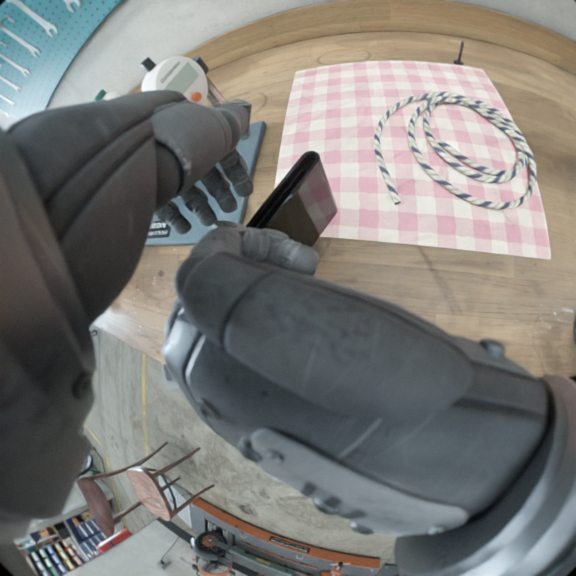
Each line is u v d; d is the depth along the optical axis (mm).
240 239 64
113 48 255
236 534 952
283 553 823
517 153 155
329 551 801
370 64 239
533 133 144
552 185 135
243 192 118
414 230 195
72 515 951
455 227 181
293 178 150
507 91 157
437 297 181
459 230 179
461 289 174
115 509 1637
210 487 1133
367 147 223
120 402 1620
